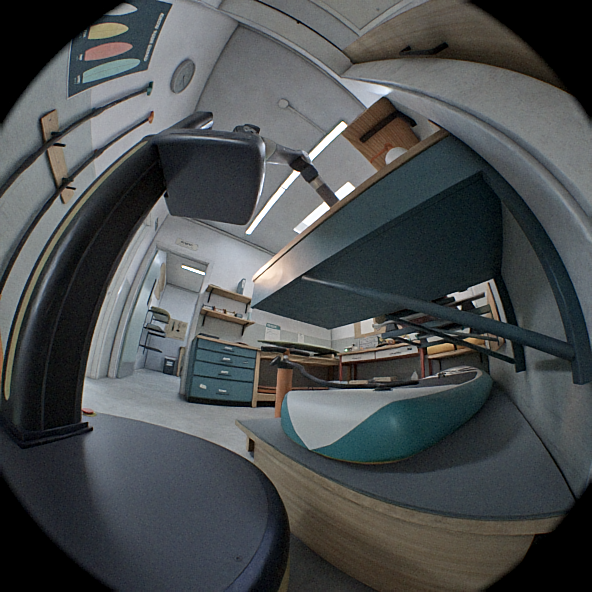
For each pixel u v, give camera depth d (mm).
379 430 230
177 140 273
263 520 122
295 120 1458
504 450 127
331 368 3749
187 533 72
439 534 73
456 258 321
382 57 286
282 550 79
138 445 213
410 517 98
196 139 283
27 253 237
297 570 116
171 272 4651
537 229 80
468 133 120
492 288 519
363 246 335
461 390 318
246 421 531
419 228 269
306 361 2799
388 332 1145
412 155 241
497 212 185
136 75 277
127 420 296
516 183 88
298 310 674
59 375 127
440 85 112
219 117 1359
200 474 199
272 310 690
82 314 194
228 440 882
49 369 108
